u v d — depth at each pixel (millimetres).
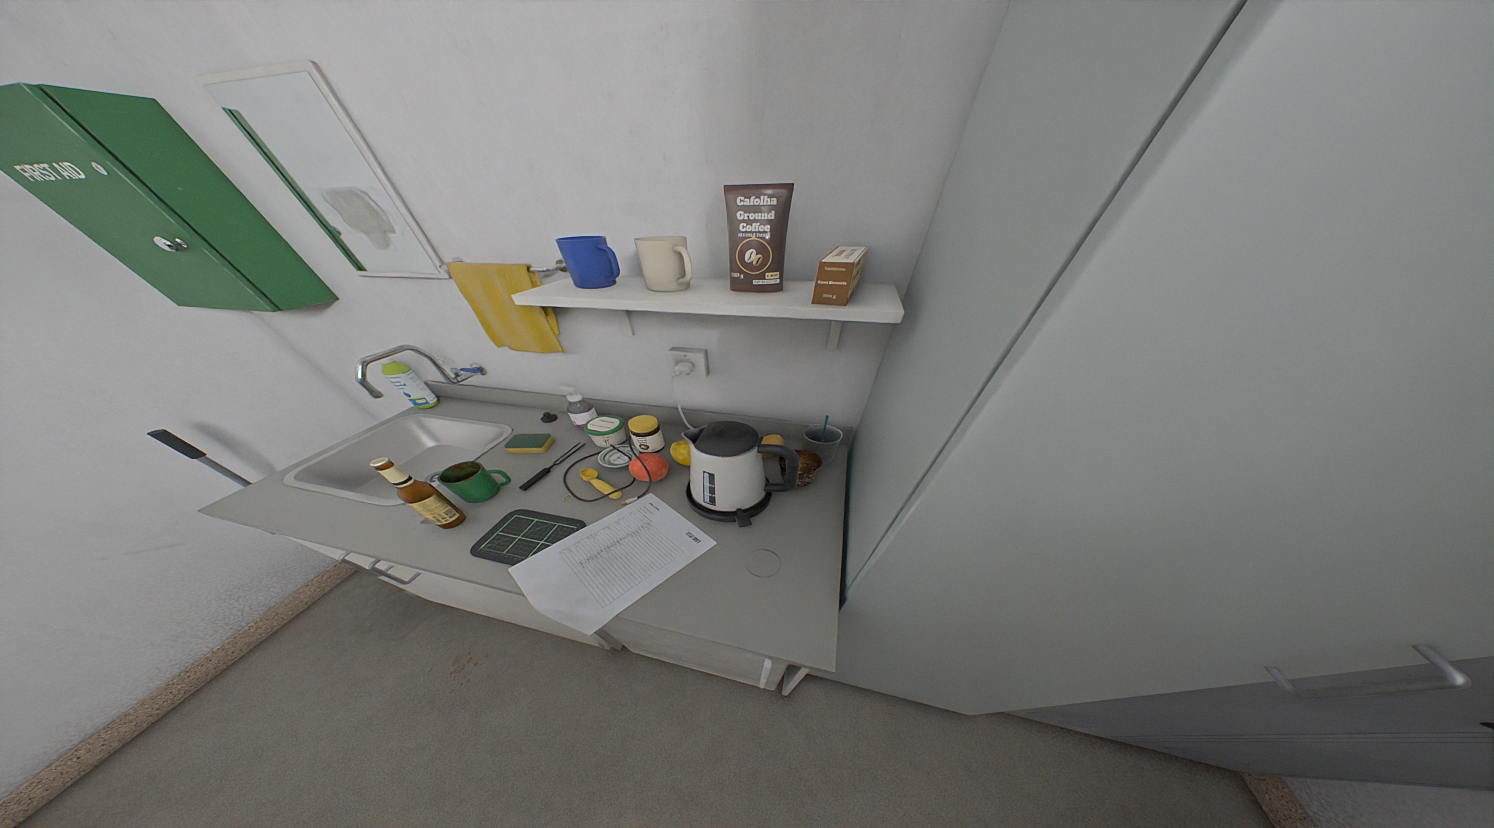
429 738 1031
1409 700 448
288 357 1201
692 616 545
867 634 674
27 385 815
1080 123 192
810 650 501
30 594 866
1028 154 247
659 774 957
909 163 488
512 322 802
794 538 663
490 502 759
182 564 1076
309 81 572
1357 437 197
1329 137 123
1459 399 172
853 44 420
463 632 1282
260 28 544
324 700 1116
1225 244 150
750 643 511
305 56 558
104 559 951
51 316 825
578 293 592
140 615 1023
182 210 715
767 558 628
